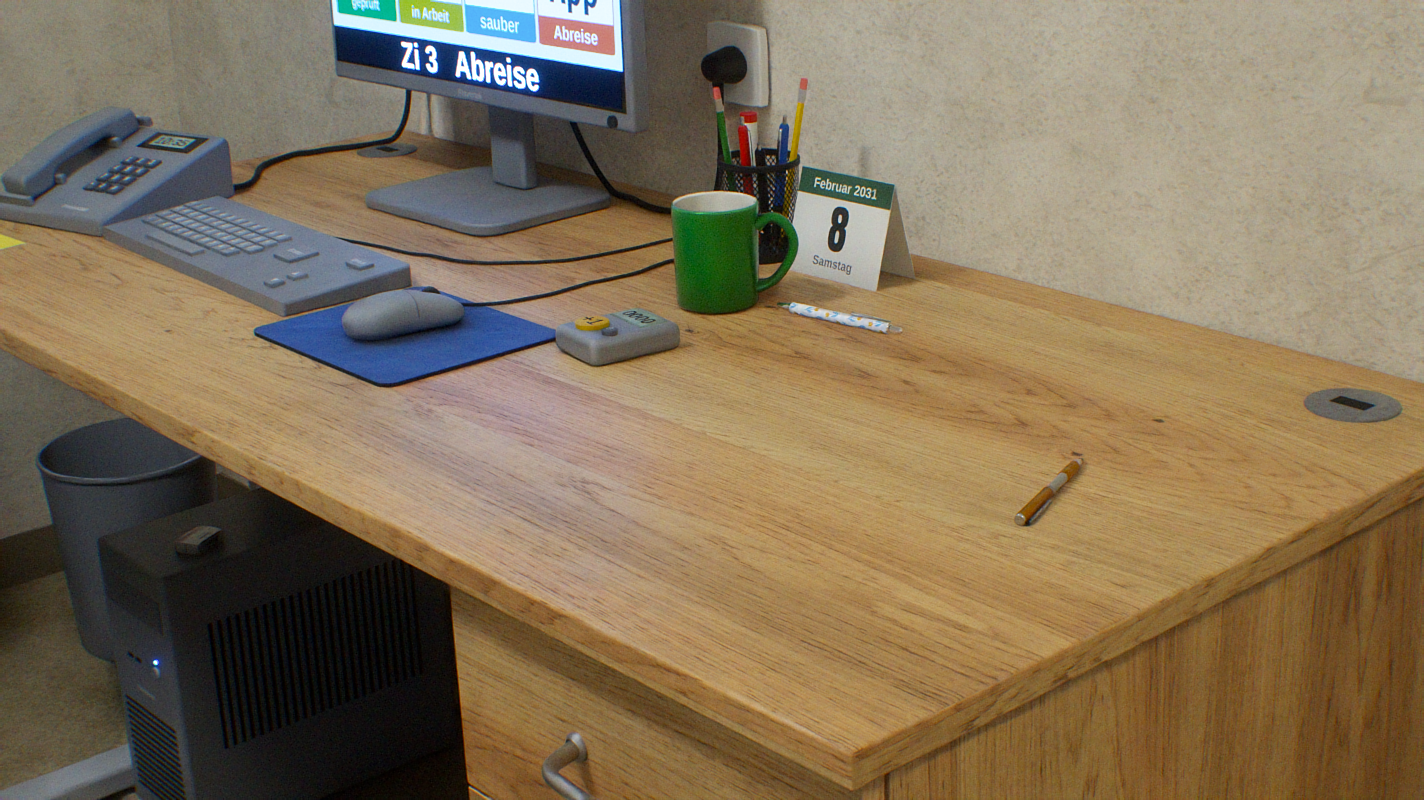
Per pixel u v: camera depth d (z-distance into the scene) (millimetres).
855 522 1418
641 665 1249
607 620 1285
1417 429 1549
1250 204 1739
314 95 2867
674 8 2239
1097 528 1394
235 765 2435
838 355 1758
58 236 2242
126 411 1744
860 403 1643
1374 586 1489
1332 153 1664
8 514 3163
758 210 1879
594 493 1483
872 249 1936
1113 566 1335
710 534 1406
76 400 3196
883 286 1947
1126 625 1266
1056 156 1887
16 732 2737
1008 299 1896
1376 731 1547
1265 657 1408
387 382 1718
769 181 2081
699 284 1869
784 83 2138
